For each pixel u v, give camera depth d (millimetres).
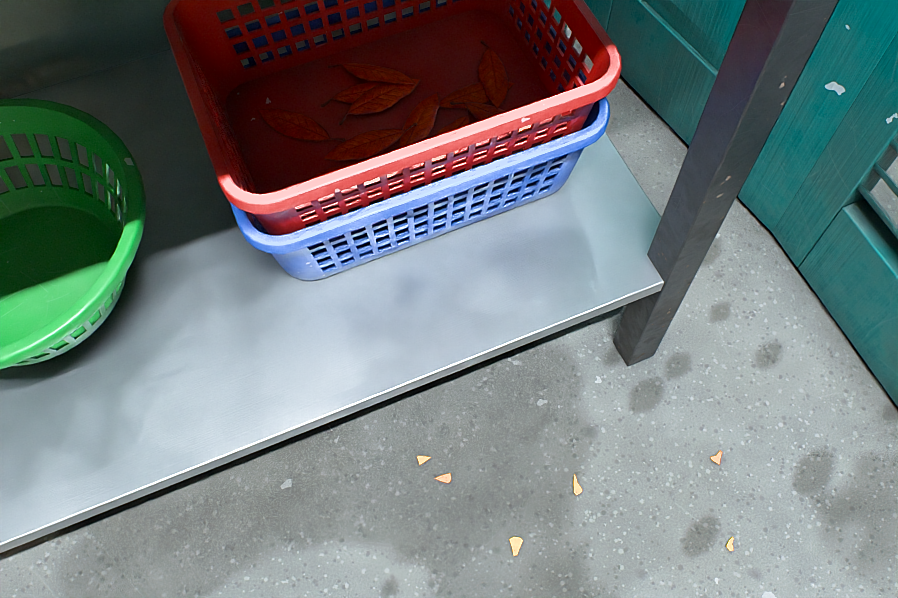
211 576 839
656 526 854
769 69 515
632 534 851
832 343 946
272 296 763
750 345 947
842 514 856
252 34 767
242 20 752
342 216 671
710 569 833
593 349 949
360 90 790
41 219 765
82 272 737
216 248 789
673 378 930
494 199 766
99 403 717
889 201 1036
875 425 900
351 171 620
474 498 871
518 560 841
